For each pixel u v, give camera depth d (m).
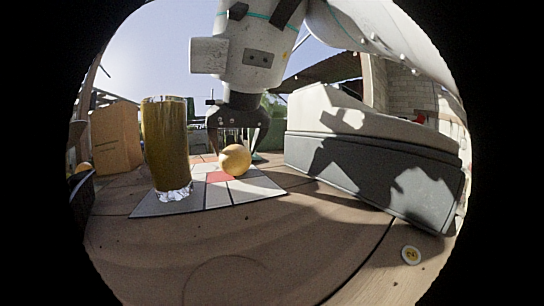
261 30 0.076
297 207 0.156
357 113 0.144
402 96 1.125
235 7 0.053
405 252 0.059
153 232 0.092
